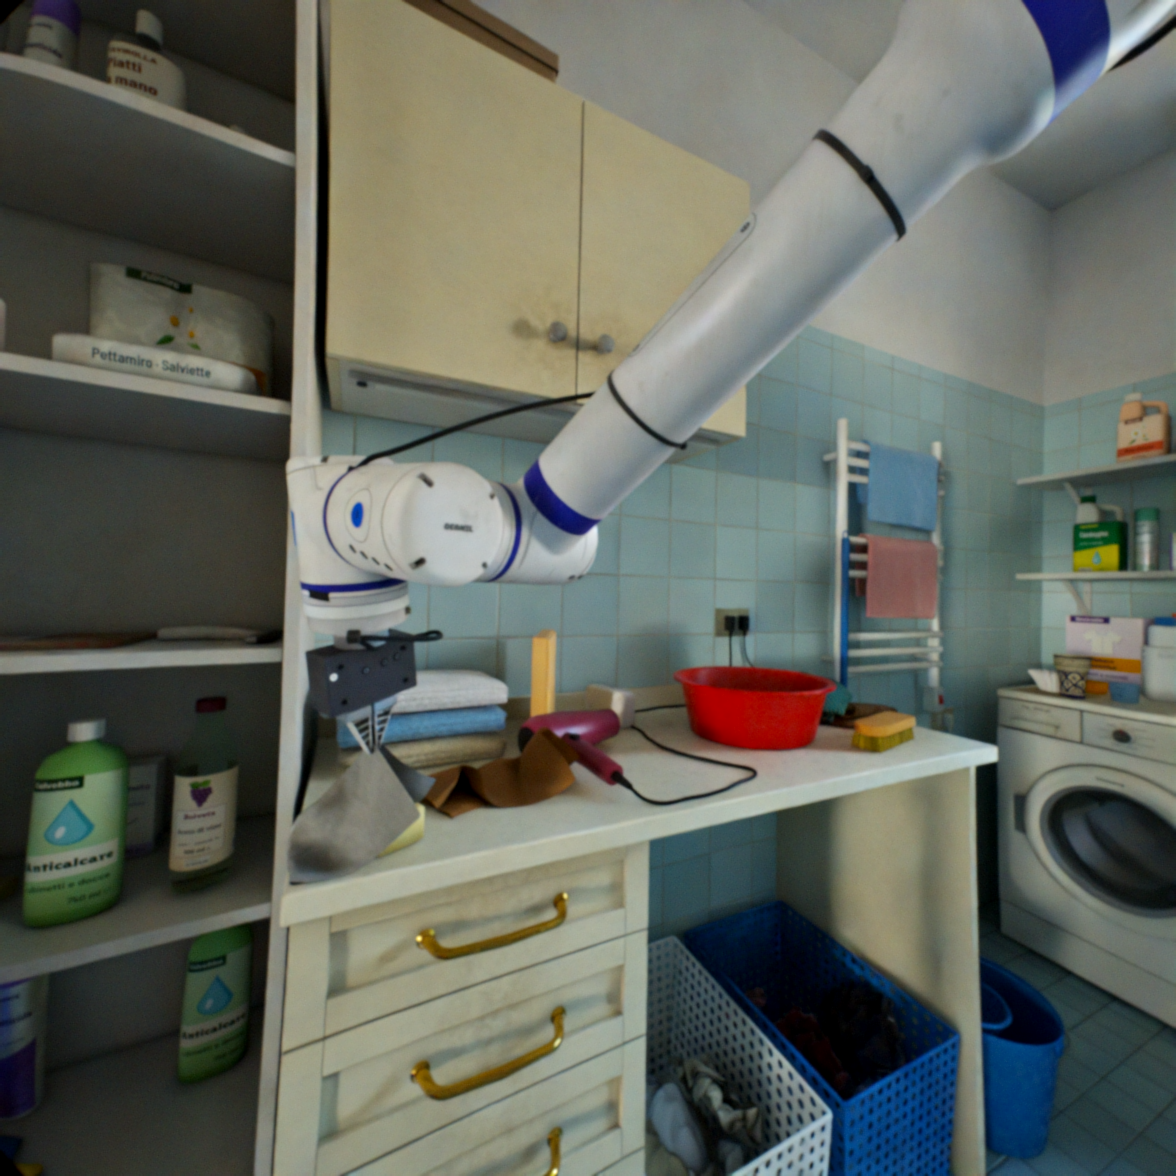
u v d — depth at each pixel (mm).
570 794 720
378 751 558
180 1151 688
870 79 312
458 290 829
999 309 2057
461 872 545
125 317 712
